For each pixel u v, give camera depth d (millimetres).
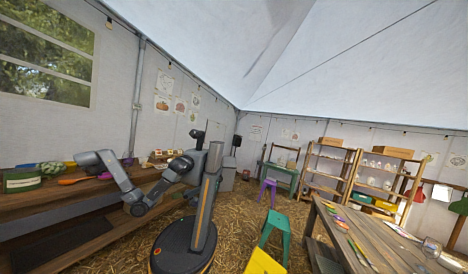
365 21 1245
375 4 1147
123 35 1090
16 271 640
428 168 2086
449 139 1986
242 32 1256
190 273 777
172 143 1813
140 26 1148
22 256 703
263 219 1783
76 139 976
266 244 1361
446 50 1190
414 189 1880
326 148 2751
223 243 1266
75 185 698
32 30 728
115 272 867
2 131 716
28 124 783
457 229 1918
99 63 998
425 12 1069
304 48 1660
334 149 2683
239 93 2612
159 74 1430
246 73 1950
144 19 1068
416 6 1065
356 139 2517
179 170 672
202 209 869
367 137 2440
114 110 1147
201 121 2304
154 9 980
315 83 1949
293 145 3071
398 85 1563
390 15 1154
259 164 3301
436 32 1126
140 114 1349
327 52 1567
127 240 1102
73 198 686
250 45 1440
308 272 1144
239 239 1355
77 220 989
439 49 1199
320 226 1893
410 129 2175
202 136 916
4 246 734
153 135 1531
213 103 2520
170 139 1766
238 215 1760
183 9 987
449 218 1983
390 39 1264
